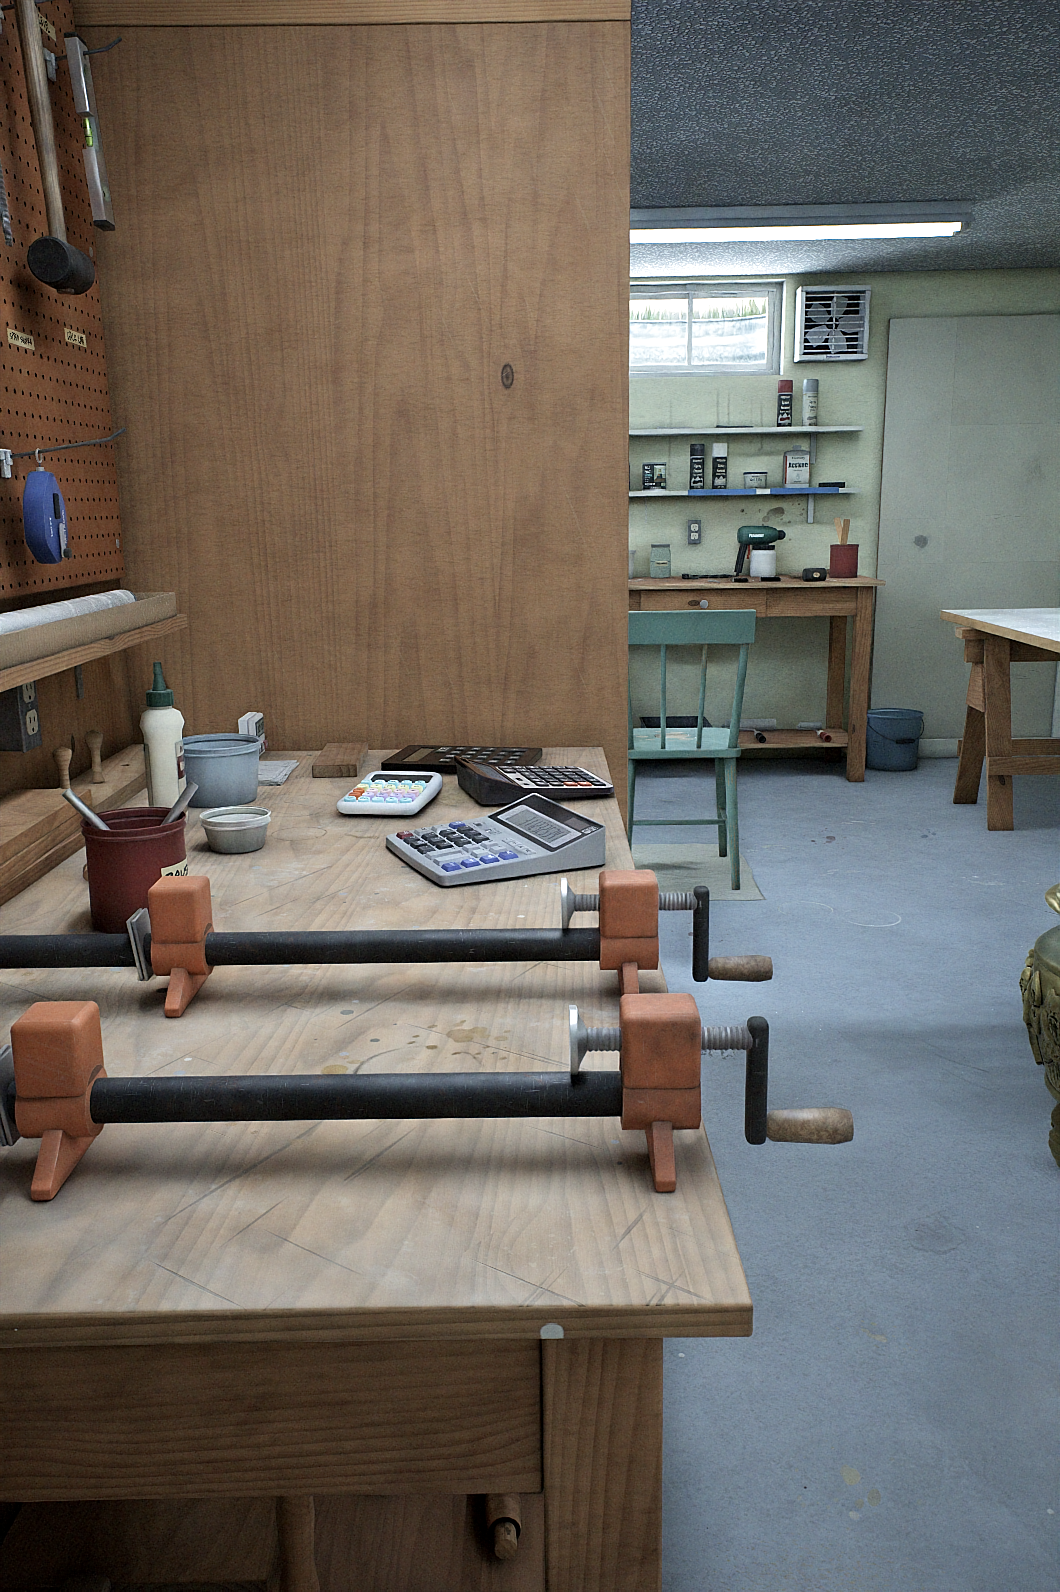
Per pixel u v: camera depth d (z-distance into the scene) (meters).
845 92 3.215
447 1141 0.809
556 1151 0.795
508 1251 0.690
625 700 2.116
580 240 1.961
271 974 1.101
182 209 1.955
